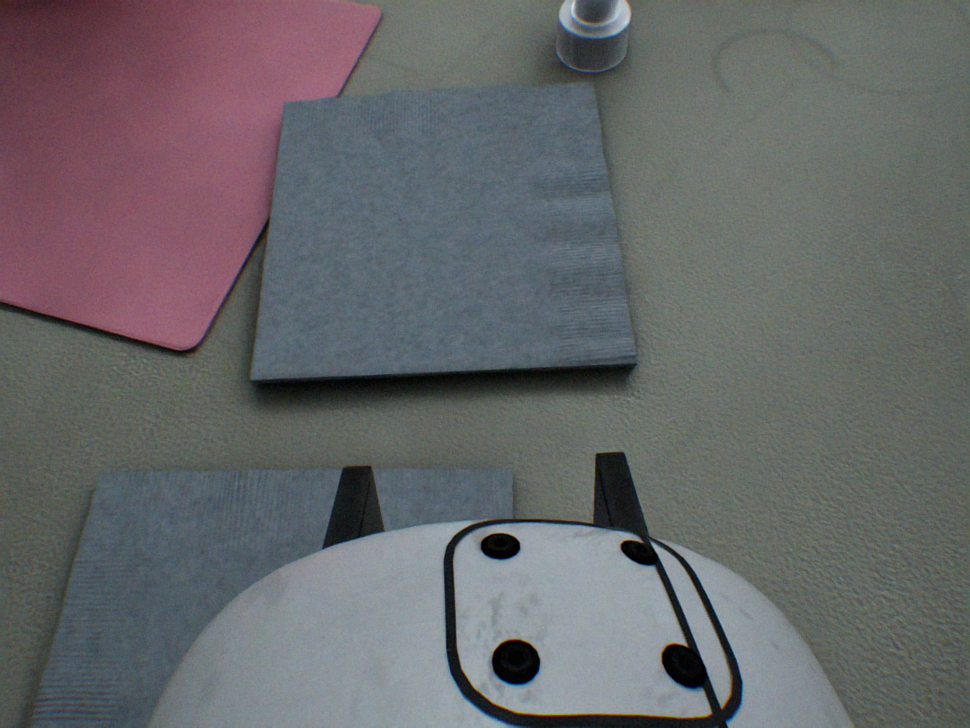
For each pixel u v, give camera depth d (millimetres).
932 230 237
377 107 270
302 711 53
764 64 279
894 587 185
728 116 267
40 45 309
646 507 199
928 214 240
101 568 194
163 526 198
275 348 223
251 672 58
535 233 239
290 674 56
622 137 265
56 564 201
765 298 228
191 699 60
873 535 191
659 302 230
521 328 222
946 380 211
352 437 214
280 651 59
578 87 271
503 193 248
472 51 293
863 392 211
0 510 210
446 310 226
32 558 202
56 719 177
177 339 233
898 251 234
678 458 205
